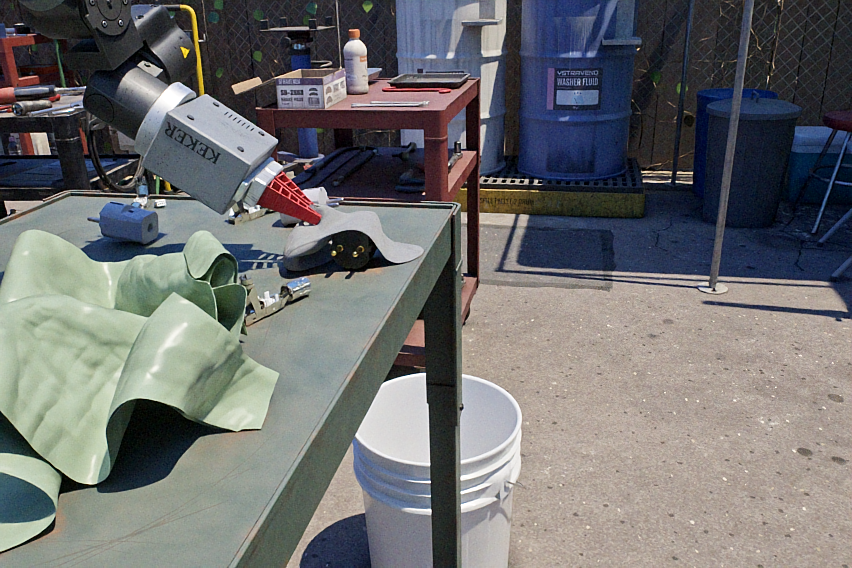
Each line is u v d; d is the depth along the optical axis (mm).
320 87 1765
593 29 3397
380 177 2016
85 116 2122
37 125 2042
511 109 4298
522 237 3351
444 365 918
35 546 343
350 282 637
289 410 447
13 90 2133
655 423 1930
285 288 602
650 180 4226
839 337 2354
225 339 404
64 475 393
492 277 2909
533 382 2143
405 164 2153
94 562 332
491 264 3043
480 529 1266
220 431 428
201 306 490
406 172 1963
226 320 523
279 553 370
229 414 430
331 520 1613
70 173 2081
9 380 351
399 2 3635
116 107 611
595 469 1756
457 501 950
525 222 3557
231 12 4425
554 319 2535
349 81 1999
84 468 385
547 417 1970
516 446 1276
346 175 2014
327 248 701
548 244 3253
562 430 1911
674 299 2665
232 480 385
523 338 2407
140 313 519
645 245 3208
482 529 1269
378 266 671
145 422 439
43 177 2282
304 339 537
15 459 349
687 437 1867
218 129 622
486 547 1293
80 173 2091
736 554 1487
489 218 3633
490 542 1296
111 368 429
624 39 3415
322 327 555
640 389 2090
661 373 2171
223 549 338
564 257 3096
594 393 2077
